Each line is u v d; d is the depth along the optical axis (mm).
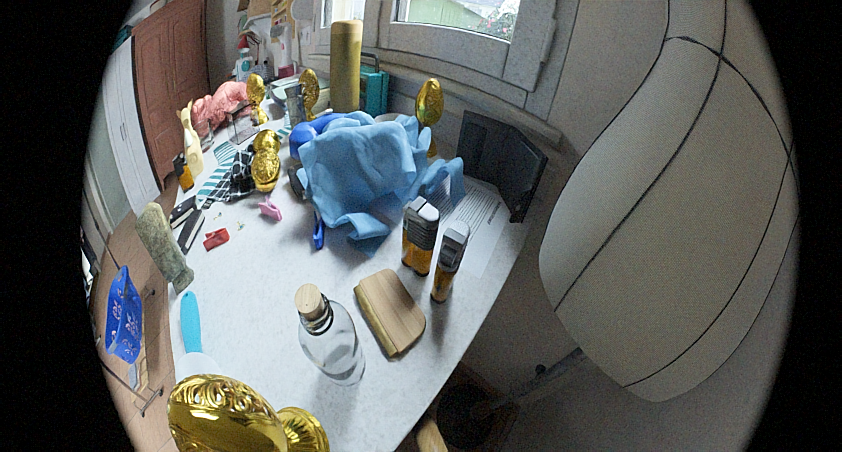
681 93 68
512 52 308
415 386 156
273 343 143
